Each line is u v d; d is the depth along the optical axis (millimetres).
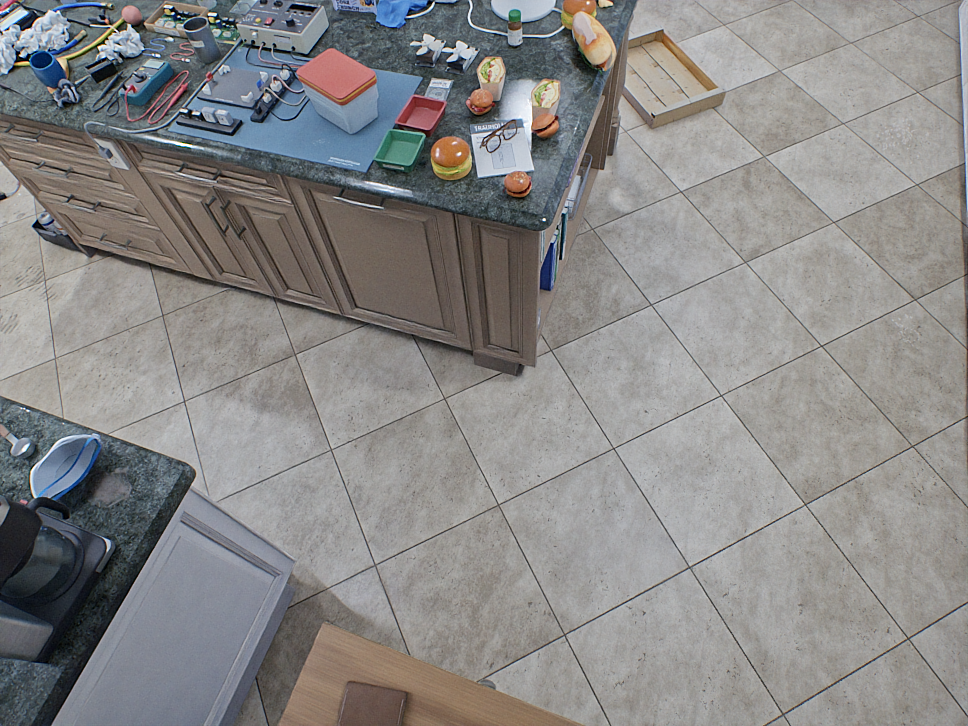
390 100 1861
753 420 2244
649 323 2478
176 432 2379
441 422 2324
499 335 2190
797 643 1876
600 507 2125
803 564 1988
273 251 2238
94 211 2355
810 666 1843
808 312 2454
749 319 2456
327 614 2011
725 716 1795
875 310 2437
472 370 2426
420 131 1757
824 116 2995
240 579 1689
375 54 1985
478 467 2226
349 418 2359
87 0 2272
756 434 2216
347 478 2239
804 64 3194
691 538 2052
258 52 2009
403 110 1784
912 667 1823
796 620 1908
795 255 2596
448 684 1120
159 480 1303
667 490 2138
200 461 2314
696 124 3026
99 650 1223
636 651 1896
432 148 1658
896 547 1993
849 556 1990
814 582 1959
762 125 2992
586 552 2053
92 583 1188
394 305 2267
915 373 2292
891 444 2164
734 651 1878
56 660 1138
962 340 2346
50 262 2864
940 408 2217
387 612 2002
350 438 2317
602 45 1788
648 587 1986
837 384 2291
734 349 2394
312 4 2020
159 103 1937
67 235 2774
